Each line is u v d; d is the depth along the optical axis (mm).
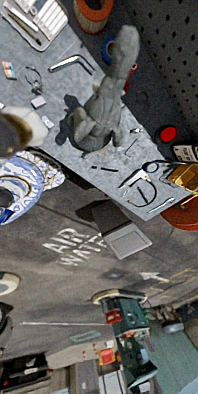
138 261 2878
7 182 477
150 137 523
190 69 344
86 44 343
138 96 435
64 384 11239
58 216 1672
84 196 1579
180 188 725
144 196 686
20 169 536
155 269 3340
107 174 579
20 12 294
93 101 276
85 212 1730
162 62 374
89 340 7110
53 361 8761
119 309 3143
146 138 522
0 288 2098
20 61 336
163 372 3968
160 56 364
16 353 5358
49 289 2761
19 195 491
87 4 307
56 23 309
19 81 357
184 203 893
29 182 572
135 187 654
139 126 490
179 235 2602
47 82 369
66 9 305
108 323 2913
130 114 460
